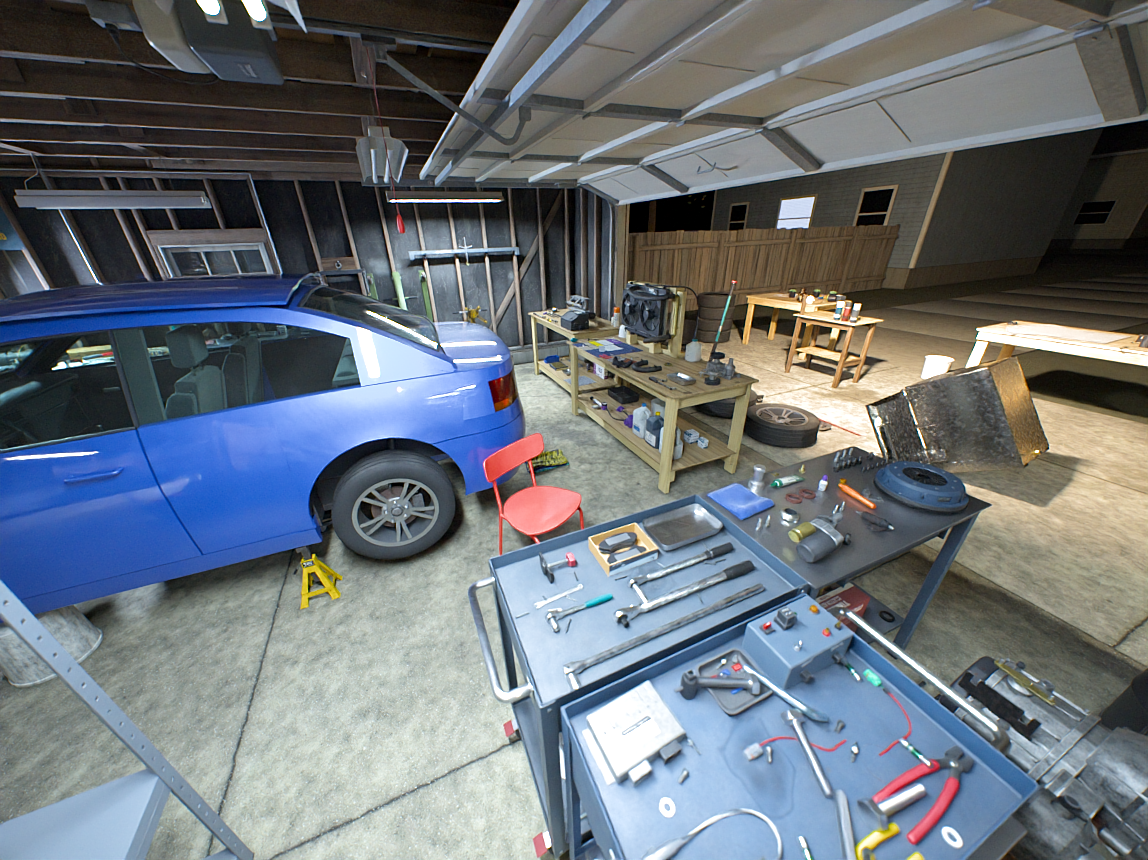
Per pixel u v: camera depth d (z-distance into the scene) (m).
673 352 3.419
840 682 0.884
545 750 0.887
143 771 0.996
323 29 1.380
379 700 1.700
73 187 3.795
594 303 5.459
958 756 0.745
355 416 1.872
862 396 4.590
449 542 2.579
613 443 3.740
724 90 1.688
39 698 1.753
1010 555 2.329
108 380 2.636
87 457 1.545
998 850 0.647
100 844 0.876
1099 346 3.354
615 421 3.707
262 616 2.106
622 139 2.408
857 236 11.039
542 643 0.991
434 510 2.253
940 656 1.797
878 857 0.637
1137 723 1.404
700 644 0.928
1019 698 1.094
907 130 1.863
